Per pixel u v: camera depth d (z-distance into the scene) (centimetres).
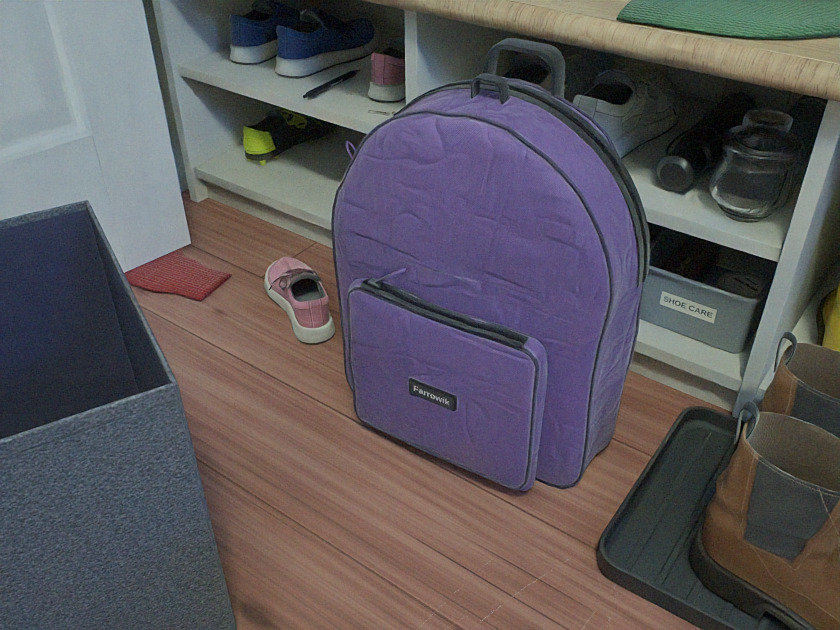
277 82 126.1
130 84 114.6
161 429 60.6
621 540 86.4
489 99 76.3
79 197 116.2
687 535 86.4
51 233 81.1
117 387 94.5
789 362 83.4
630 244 77.4
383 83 117.8
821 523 69.2
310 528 88.4
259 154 142.2
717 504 77.1
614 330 82.6
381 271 87.2
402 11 144.3
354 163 83.5
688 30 78.4
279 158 146.0
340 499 91.6
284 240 136.5
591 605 80.6
